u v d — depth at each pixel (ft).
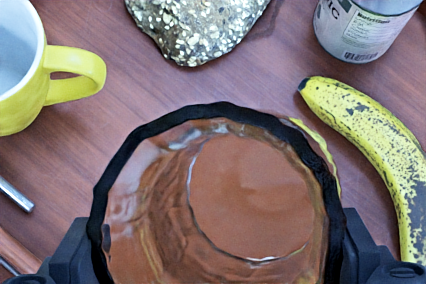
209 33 1.985
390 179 1.915
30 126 1.971
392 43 2.116
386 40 1.925
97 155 1.963
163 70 2.042
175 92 2.027
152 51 2.055
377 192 1.992
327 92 1.953
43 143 1.961
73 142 1.968
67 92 1.853
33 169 1.940
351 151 2.018
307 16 2.120
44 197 1.922
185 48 1.990
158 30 2.028
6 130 1.820
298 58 2.082
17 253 1.780
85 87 1.814
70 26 2.057
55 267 0.616
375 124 1.920
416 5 1.784
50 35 2.046
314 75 2.071
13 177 1.930
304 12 2.122
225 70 2.056
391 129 1.917
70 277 0.619
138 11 2.031
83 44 2.046
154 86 2.027
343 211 0.716
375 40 1.906
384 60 2.100
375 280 0.575
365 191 1.990
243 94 2.040
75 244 0.657
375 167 1.961
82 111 1.993
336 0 1.848
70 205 1.921
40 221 1.904
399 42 2.119
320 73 2.074
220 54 2.014
